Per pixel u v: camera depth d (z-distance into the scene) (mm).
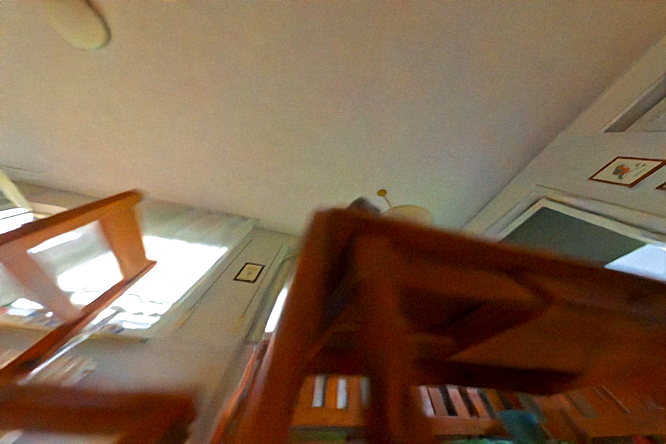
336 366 684
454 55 1424
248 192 2208
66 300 418
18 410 162
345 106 1646
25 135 1862
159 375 1014
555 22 1306
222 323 1333
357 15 1307
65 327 441
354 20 1322
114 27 1372
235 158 1958
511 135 1761
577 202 1459
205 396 986
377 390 146
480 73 1486
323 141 1833
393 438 119
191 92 1608
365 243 323
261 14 1314
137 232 549
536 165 1846
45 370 855
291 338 113
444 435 122
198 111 1697
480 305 519
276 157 1942
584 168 1489
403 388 144
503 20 1306
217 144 1874
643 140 1247
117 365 1009
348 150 1881
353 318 534
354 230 359
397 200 2229
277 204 2304
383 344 174
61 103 1682
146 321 1302
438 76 1504
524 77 1495
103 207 416
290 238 2503
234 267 1823
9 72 1551
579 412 1069
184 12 1317
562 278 424
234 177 2093
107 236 459
